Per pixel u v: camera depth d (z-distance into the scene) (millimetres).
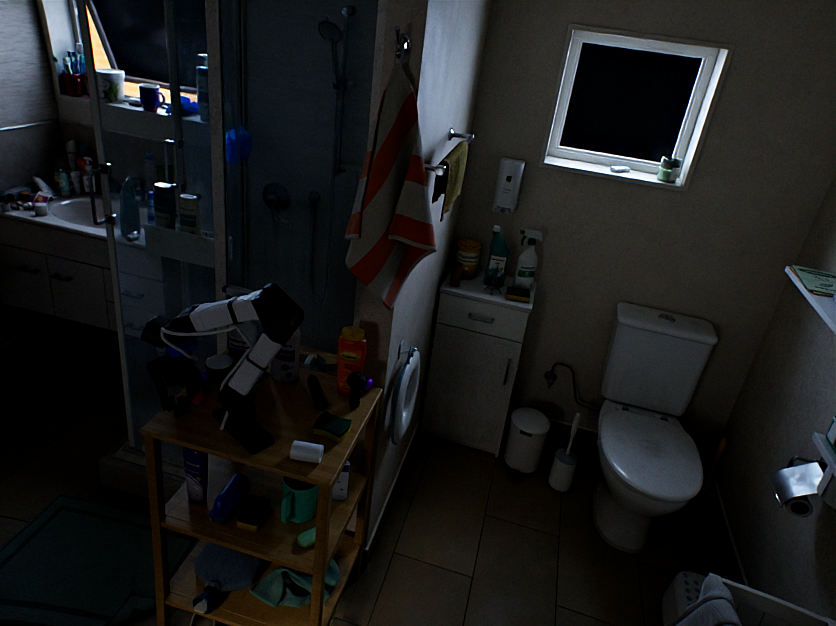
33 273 2695
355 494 1838
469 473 2643
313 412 1668
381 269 1559
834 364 1918
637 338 2437
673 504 2101
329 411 1680
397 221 1523
